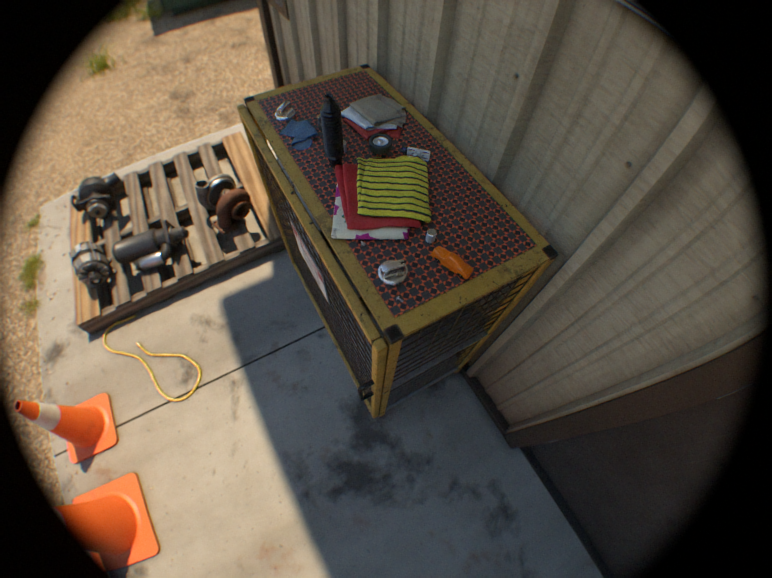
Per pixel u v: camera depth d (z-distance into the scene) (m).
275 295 1.781
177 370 1.575
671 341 0.608
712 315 0.511
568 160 0.658
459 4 0.700
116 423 1.441
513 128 0.713
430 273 0.711
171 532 1.244
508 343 1.154
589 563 1.213
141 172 2.074
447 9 0.716
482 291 0.695
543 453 1.342
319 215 0.783
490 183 0.845
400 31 0.925
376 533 1.282
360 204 0.753
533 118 0.686
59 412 1.198
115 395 1.503
